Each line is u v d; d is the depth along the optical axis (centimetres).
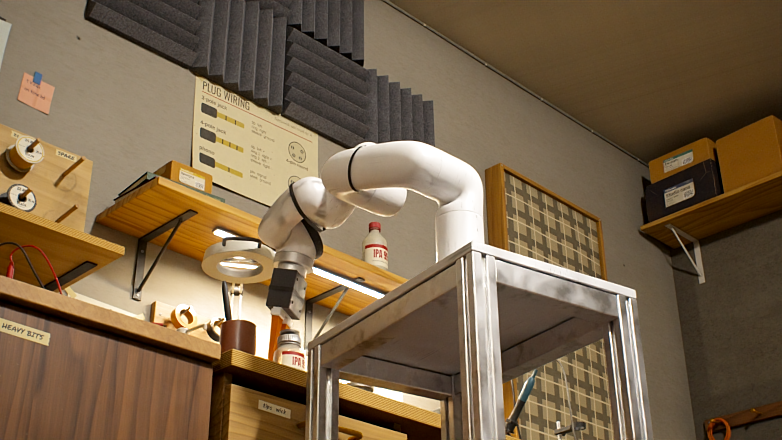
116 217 248.1
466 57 385.8
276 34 313.5
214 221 250.2
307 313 287.8
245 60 300.6
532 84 406.3
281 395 197.5
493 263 154.4
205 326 210.3
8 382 156.0
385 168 183.6
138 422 169.0
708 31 379.5
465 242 180.2
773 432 388.9
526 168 389.1
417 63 363.1
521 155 389.7
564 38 382.2
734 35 381.6
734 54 391.2
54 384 161.0
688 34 380.8
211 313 265.6
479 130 376.0
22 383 157.5
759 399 396.8
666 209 426.0
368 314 172.9
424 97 359.4
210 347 181.8
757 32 380.2
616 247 415.6
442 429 195.4
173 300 258.8
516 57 391.6
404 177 181.3
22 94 247.9
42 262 220.4
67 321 166.2
